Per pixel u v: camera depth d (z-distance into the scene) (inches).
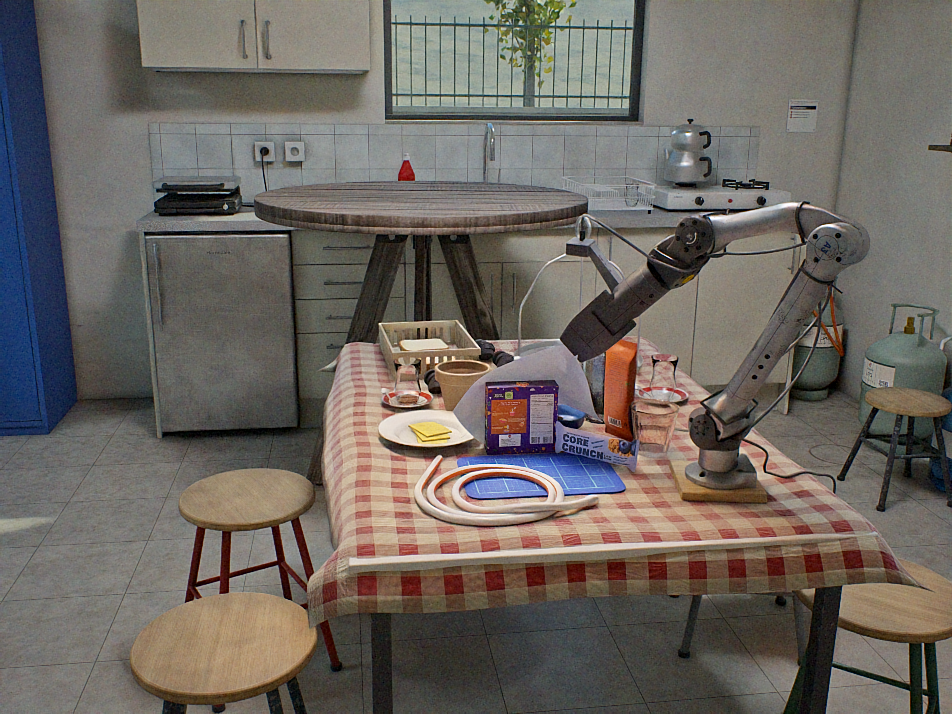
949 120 144.32
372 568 51.11
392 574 51.23
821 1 167.60
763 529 55.14
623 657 92.61
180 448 145.75
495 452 66.58
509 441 66.49
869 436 133.54
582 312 63.10
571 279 152.21
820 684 59.04
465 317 125.13
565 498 59.51
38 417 149.76
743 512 57.50
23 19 144.03
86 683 87.63
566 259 151.17
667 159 160.99
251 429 154.32
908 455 126.36
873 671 90.79
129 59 154.19
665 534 54.40
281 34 145.38
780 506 58.48
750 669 90.89
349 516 56.55
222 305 143.84
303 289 146.50
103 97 155.22
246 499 85.89
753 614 100.59
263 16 144.31
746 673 90.25
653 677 89.47
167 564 109.88
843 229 51.14
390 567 51.25
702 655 93.09
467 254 122.79
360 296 124.50
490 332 125.67
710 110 170.18
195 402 147.41
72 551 112.74
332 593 50.85
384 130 162.82
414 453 66.65
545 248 150.18
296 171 162.62
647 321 156.08
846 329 175.80
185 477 134.78
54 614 99.12
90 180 158.49
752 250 155.25
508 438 66.41
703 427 58.58
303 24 145.43
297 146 159.79
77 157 157.20
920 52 151.05
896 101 157.95
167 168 159.48
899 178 157.71
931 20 148.02
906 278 156.53
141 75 155.12
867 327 168.68
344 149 162.74
